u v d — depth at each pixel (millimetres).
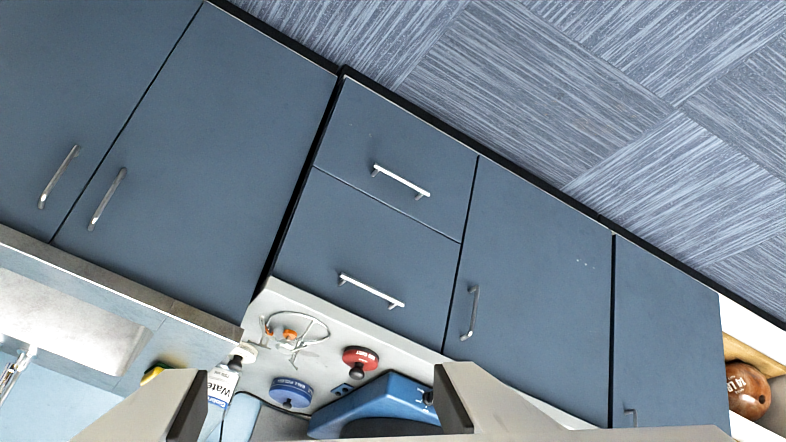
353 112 1725
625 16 1596
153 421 118
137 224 1324
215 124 1520
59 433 1615
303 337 1497
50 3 1445
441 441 69
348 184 1614
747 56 1614
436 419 1529
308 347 1533
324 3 1742
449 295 1616
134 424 116
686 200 2042
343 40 1825
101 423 117
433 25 1727
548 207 1947
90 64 1429
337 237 1526
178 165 1427
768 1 1495
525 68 1775
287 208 1591
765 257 2174
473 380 141
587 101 1820
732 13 1535
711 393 1944
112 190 1287
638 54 1671
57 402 1641
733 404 2349
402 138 1772
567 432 72
